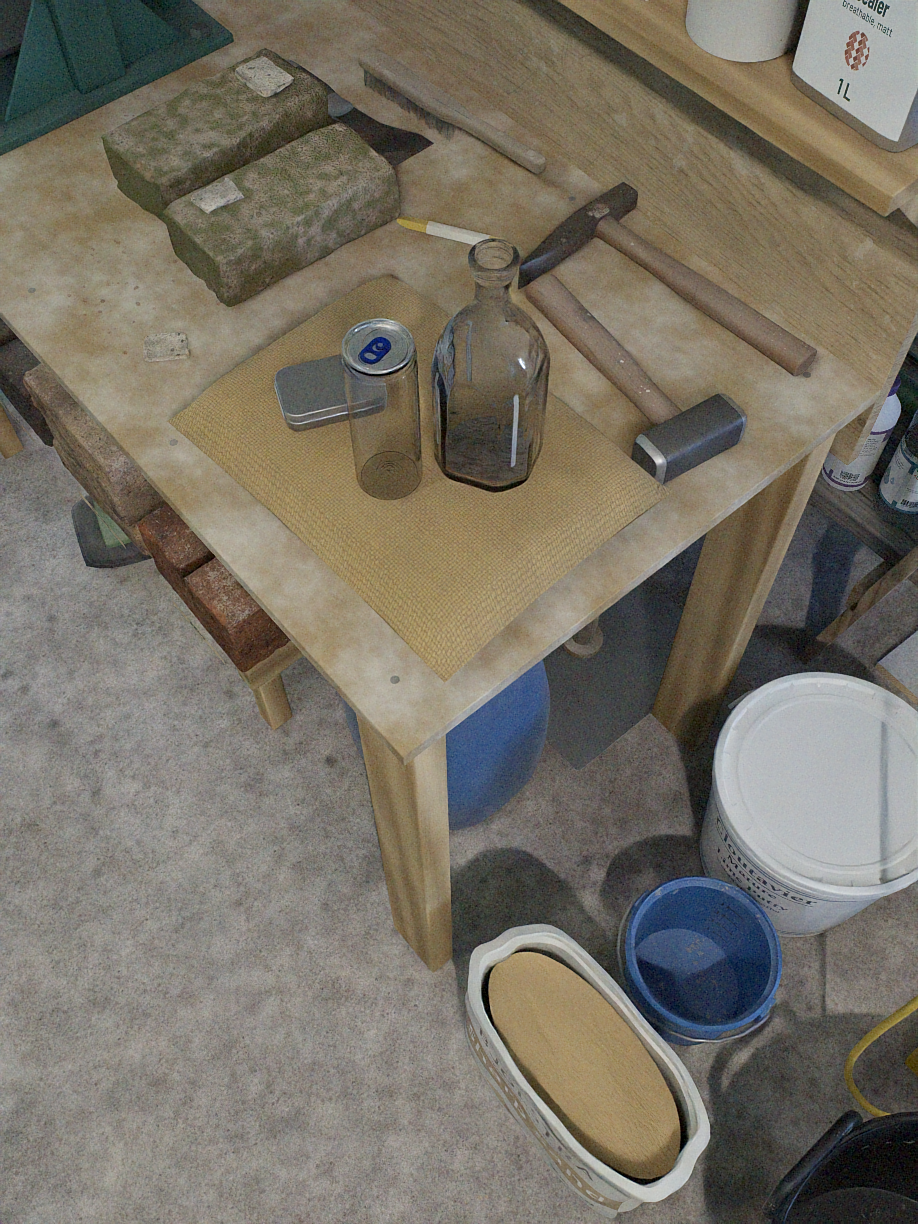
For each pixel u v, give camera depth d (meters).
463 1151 1.546
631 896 1.715
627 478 1.024
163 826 1.777
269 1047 1.614
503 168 1.322
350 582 1.007
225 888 1.727
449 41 1.375
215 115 1.267
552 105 1.296
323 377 1.048
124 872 1.741
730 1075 1.590
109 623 1.958
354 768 1.821
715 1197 1.517
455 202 1.295
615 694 1.879
